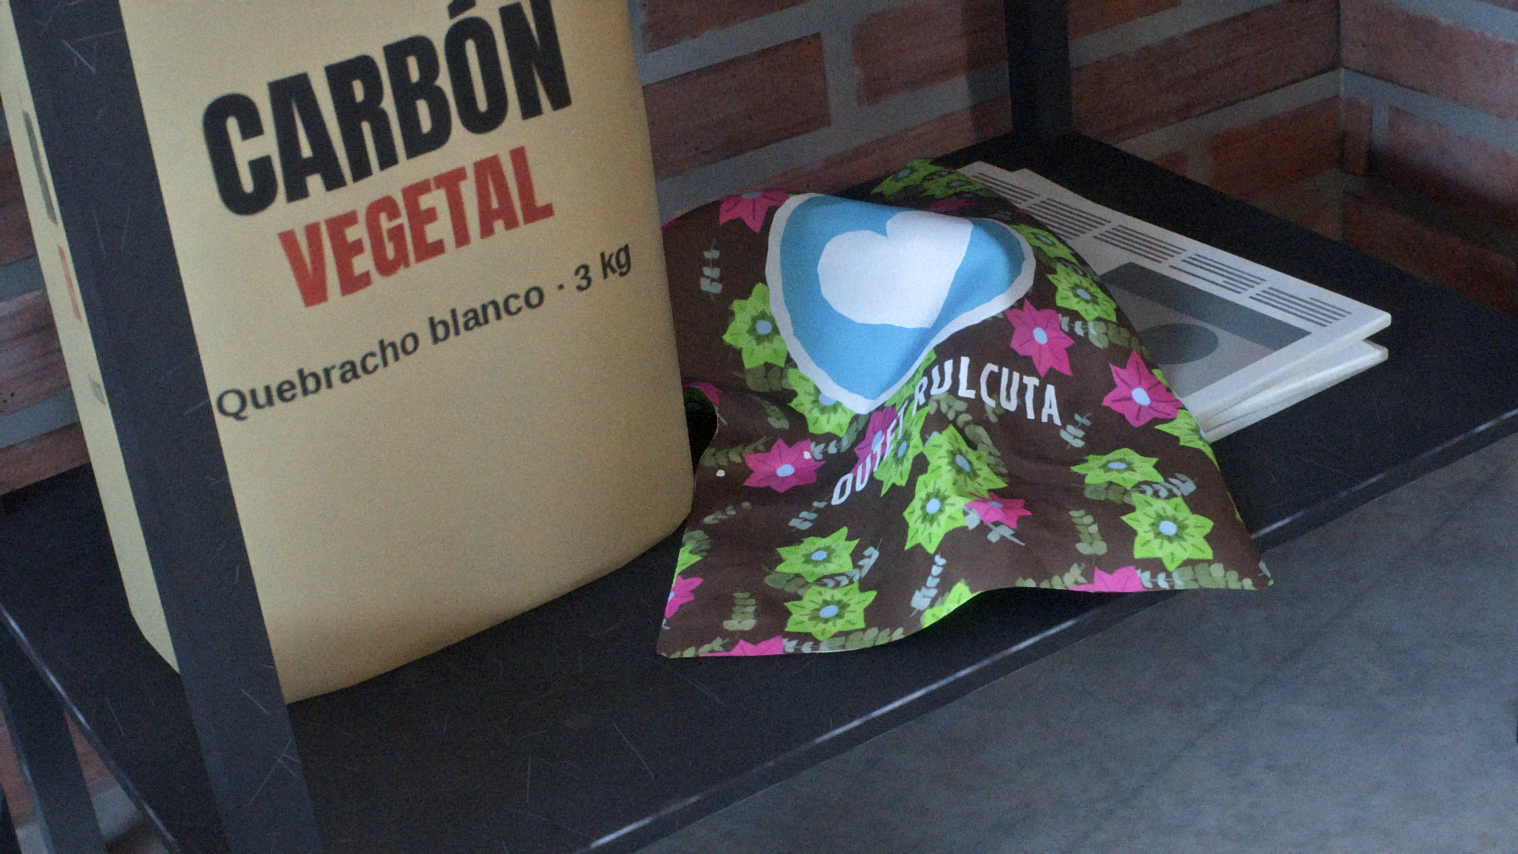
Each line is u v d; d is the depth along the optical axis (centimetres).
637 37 134.4
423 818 92.3
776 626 100.7
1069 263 114.2
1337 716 129.1
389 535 97.9
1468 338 117.4
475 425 98.7
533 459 100.7
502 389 98.8
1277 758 126.5
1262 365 112.6
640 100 100.6
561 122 96.1
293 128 89.8
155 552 77.6
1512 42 151.2
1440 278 164.1
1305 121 165.1
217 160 88.7
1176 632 137.2
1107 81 153.9
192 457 75.6
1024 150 141.8
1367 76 163.5
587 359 100.5
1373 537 143.7
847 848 123.5
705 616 101.3
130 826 130.2
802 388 113.9
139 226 71.8
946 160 141.6
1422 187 162.6
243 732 80.2
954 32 146.1
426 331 95.9
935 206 122.0
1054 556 99.0
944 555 99.3
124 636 105.3
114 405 75.3
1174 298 119.2
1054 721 131.1
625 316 101.6
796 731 95.0
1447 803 122.0
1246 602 139.1
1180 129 159.2
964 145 149.6
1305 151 166.1
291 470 94.5
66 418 123.7
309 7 89.0
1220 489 105.0
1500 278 159.3
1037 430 106.4
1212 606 139.1
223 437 92.9
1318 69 163.8
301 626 97.6
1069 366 108.9
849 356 112.9
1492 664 131.7
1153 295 119.7
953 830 123.9
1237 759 126.8
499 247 96.5
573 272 98.6
